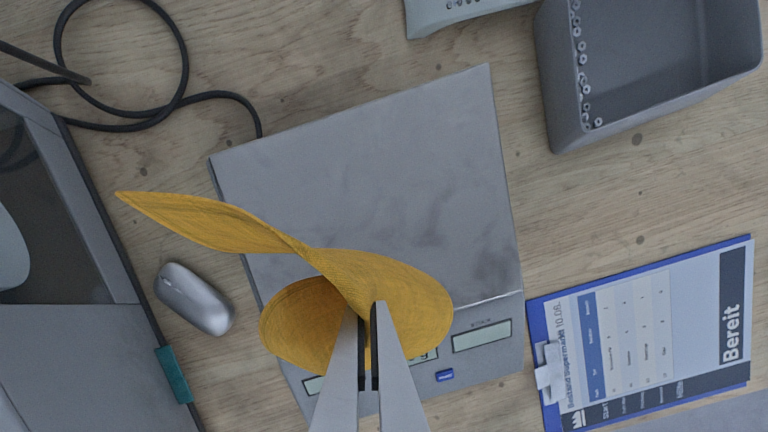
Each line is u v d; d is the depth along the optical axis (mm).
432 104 403
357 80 484
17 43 460
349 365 109
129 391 443
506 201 434
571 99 446
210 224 130
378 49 475
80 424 357
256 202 423
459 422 628
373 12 465
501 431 636
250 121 492
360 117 404
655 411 632
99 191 508
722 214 549
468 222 439
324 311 178
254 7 459
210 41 466
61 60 449
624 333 590
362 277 125
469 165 421
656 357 604
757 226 556
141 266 537
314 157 413
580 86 493
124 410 424
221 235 140
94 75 472
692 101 481
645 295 574
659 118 511
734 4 439
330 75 481
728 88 504
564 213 540
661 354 603
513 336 524
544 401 617
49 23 456
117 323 457
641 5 472
